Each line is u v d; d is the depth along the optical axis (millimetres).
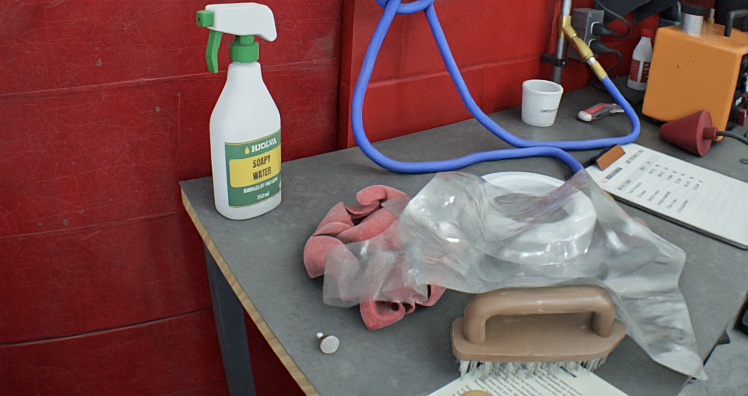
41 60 542
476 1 921
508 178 667
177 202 696
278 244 548
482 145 856
